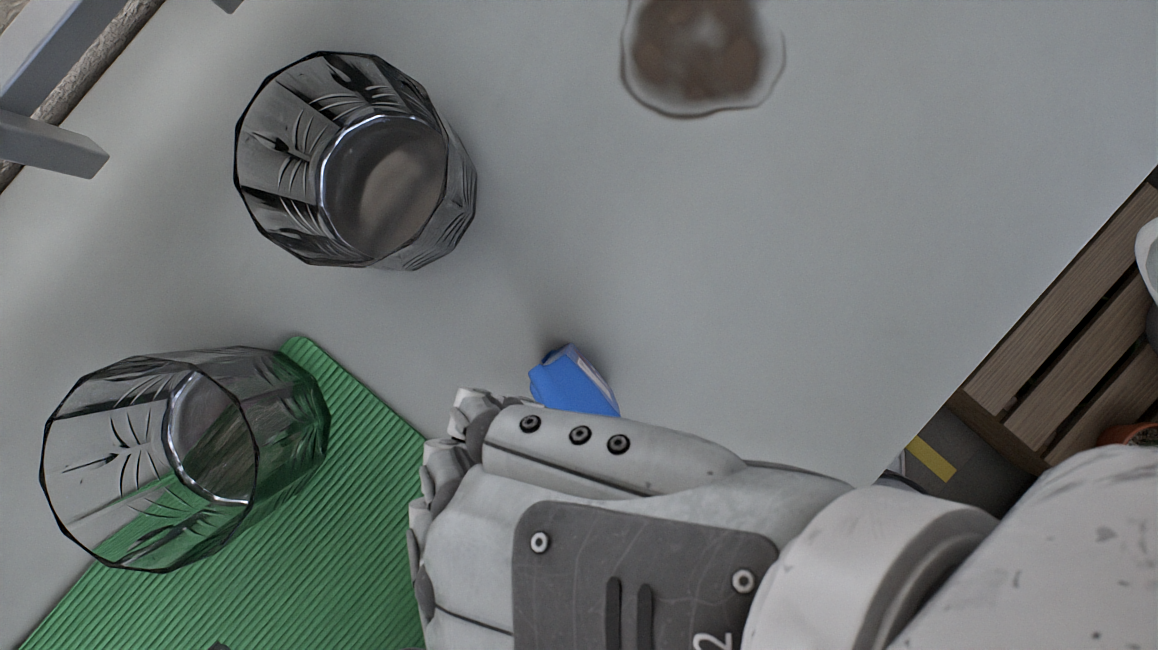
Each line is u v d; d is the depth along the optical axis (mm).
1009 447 1343
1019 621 69
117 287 426
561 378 315
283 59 423
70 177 424
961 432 1443
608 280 426
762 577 102
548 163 424
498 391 427
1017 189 424
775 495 109
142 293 426
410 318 426
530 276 426
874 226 425
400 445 424
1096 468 86
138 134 424
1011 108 423
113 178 424
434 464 156
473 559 126
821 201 424
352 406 423
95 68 441
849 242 425
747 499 109
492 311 426
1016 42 422
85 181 425
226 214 425
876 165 424
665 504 114
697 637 102
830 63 422
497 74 423
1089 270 1141
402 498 425
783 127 423
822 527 97
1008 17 422
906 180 424
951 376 427
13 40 333
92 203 425
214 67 423
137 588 426
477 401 152
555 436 125
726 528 107
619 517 114
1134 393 1145
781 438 428
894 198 424
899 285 425
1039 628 67
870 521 95
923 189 424
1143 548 72
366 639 427
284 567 426
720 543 106
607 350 427
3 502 429
